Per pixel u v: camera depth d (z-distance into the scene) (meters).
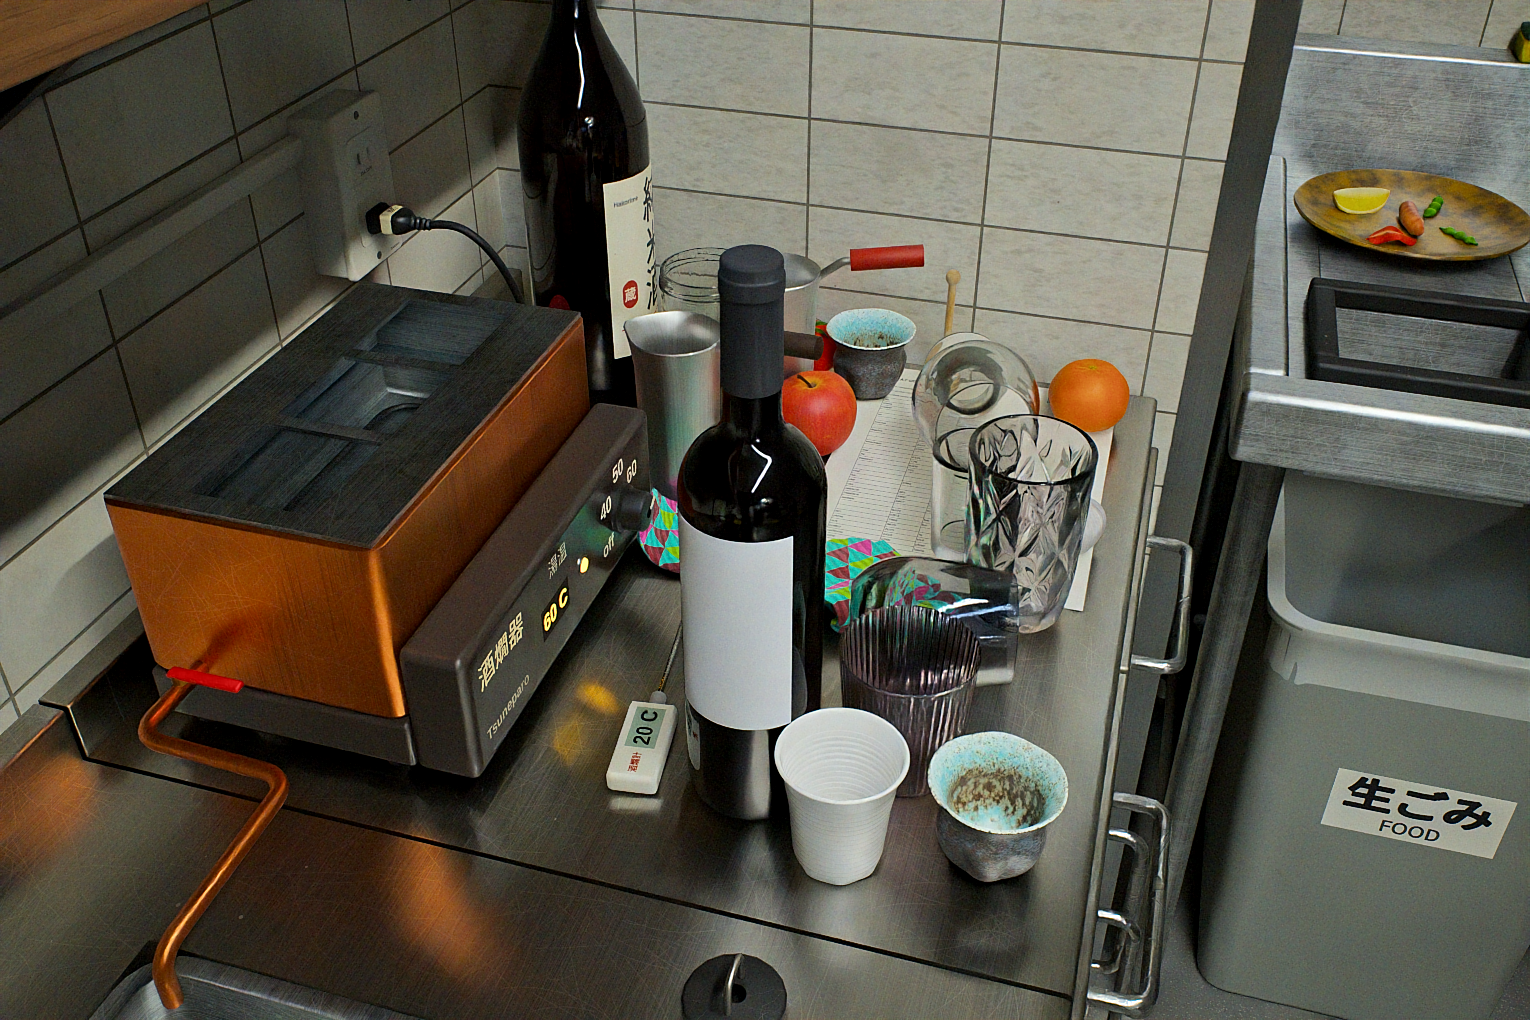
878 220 1.197
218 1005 0.717
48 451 0.800
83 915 0.740
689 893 0.753
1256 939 1.638
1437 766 1.422
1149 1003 0.803
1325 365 1.235
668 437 1.021
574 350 0.935
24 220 0.755
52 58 0.413
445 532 0.797
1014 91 1.105
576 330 0.933
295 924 0.735
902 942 0.727
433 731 0.788
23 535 0.792
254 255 0.953
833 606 0.948
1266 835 1.541
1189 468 1.239
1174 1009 1.687
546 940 0.727
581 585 0.906
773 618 0.708
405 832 0.788
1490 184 1.599
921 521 1.037
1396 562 1.739
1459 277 1.431
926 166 1.159
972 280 1.202
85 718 0.828
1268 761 1.485
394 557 0.745
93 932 0.731
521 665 0.831
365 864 0.769
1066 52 1.077
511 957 0.719
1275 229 1.466
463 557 0.825
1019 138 1.124
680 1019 0.689
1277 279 1.368
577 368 0.945
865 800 0.706
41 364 0.784
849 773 0.778
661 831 0.789
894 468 1.096
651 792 0.809
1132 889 1.130
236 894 0.751
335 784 0.818
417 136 1.132
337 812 0.800
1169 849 0.897
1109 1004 0.803
